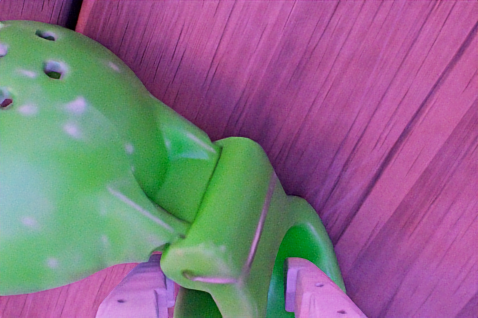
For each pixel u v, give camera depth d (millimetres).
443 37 167
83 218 132
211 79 177
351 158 185
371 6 164
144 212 135
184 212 144
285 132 183
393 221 194
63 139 129
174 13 169
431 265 201
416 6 164
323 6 165
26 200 127
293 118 180
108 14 170
